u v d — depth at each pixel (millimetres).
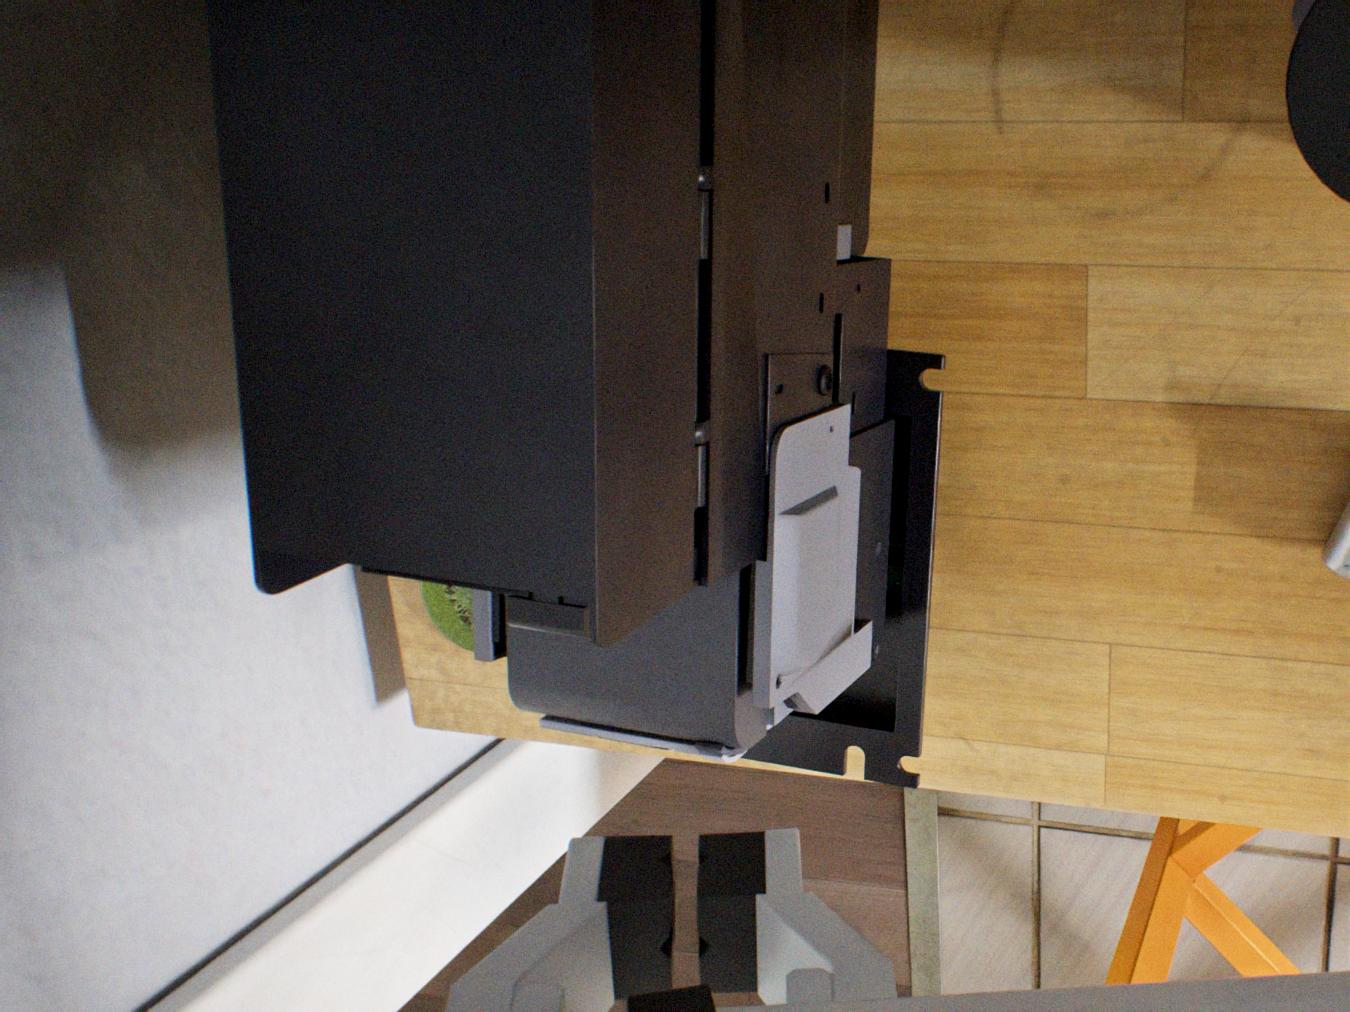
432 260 259
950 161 437
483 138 251
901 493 456
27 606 426
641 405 275
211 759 500
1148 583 468
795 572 349
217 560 495
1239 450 445
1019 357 453
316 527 281
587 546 267
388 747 591
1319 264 420
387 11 249
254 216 266
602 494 266
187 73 465
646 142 263
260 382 276
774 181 320
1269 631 463
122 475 454
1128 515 462
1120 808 501
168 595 476
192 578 485
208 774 499
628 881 200
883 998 172
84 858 453
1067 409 455
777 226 325
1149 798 496
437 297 261
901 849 1573
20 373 417
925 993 1631
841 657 401
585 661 364
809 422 353
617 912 198
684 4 270
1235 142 414
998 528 475
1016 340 451
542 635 366
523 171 250
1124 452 455
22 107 411
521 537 270
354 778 572
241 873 518
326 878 554
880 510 432
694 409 298
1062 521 469
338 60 254
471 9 245
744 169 304
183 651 484
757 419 329
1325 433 436
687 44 273
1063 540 471
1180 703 480
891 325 460
